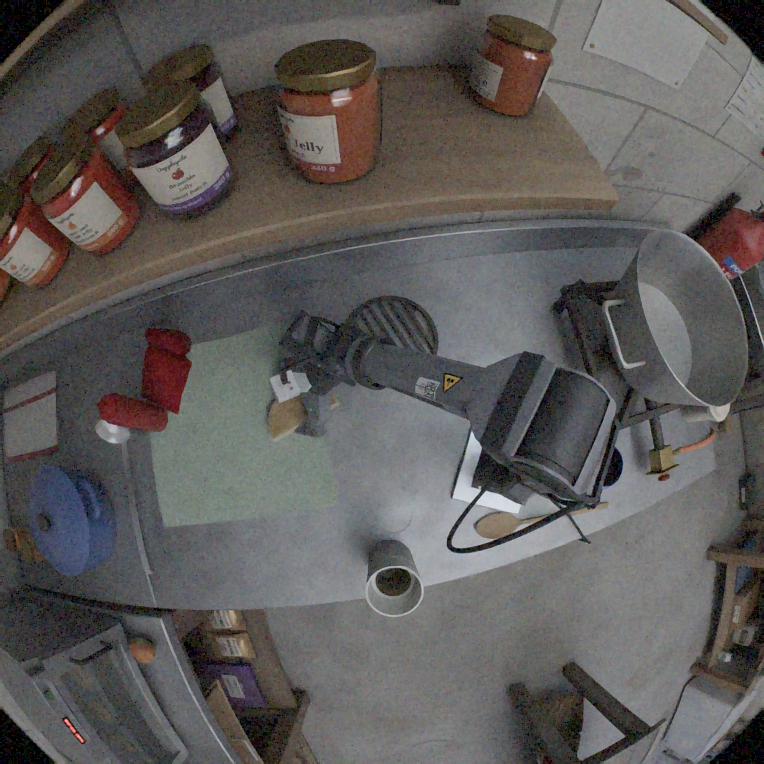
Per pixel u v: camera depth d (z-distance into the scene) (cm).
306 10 20.3
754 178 40.4
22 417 65.7
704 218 64.7
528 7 20.0
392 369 37.2
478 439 27.3
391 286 73.4
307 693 130.7
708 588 136.5
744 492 143.2
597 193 26.2
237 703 110.1
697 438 67.4
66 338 62.7
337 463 66.4
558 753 68.4
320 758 119.3
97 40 12.1
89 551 50.6
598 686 102.3
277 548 63.0
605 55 24.7
